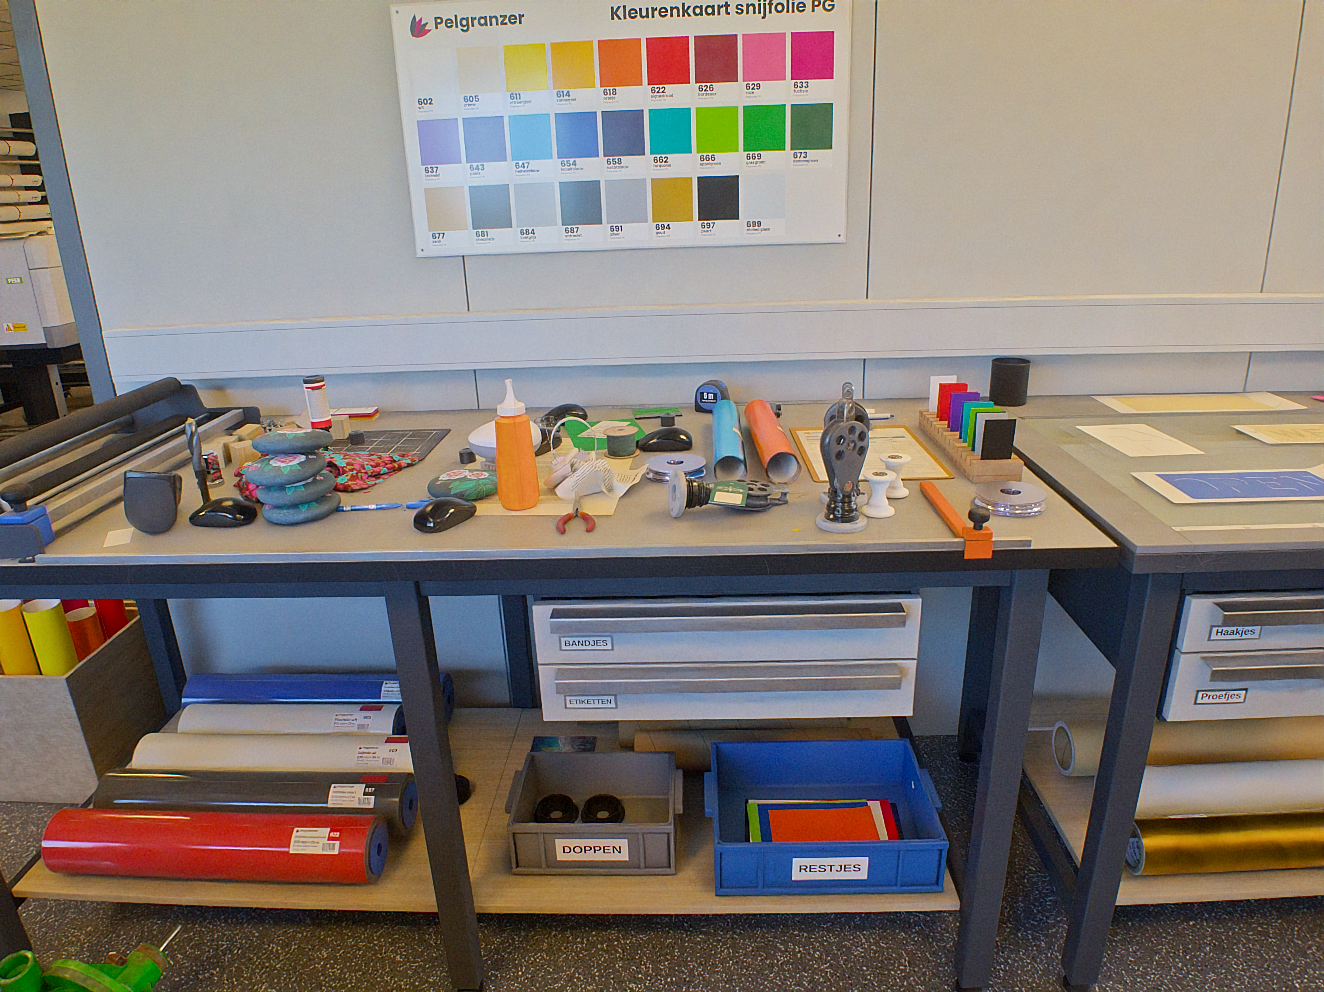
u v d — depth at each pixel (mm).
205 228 1850
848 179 1776
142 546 1237
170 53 1731
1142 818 1505
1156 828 1476
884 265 1832
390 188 1811
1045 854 1602
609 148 1764
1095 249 1804
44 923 1691
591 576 1157
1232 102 1695
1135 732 1283
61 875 1580
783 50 1691
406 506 1348
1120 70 1685
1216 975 1490
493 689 2216
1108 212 1778
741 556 1140
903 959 1571
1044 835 1636
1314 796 1566
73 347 3814
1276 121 1703
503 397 1957
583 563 1151
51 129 1783
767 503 1287
